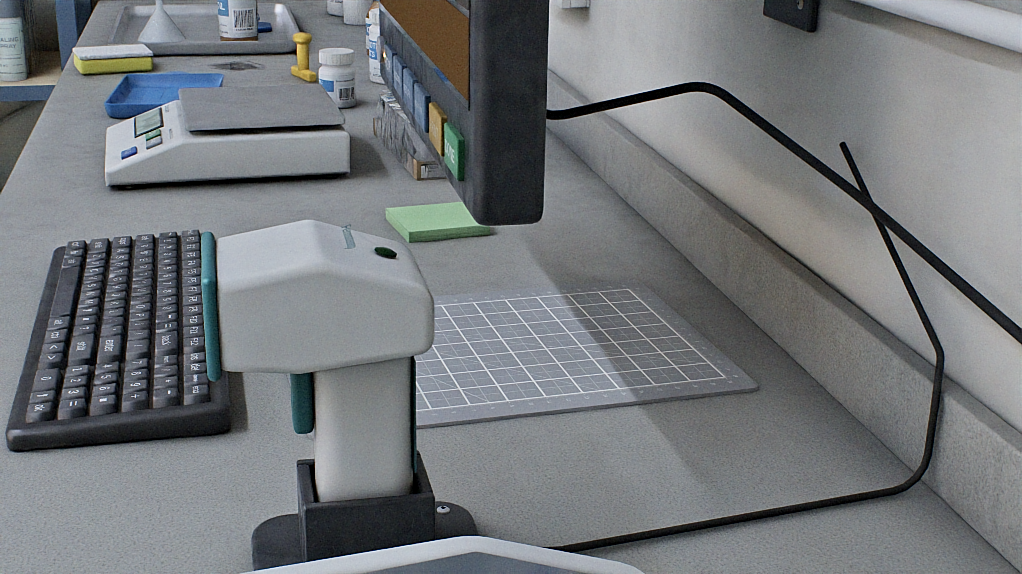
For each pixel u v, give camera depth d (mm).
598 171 1385
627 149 1282
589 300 1029
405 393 616
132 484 745
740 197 1056
